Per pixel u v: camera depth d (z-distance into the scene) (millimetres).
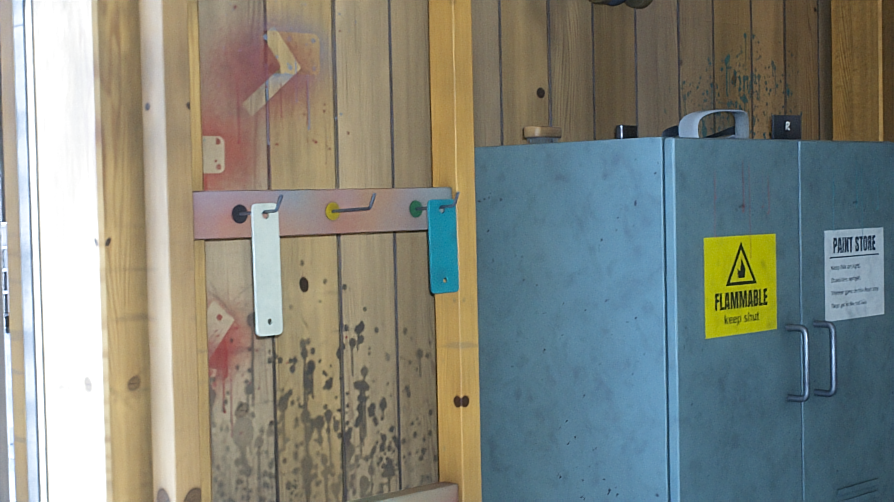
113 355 2056
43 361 2182
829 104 3678
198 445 2062
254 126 2442
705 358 2288
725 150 2319
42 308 2179
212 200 2086
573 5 2997
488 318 2530
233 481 2421
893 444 2695
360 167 2605
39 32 2142
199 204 2071
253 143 2441
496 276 2512
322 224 2226
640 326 2285
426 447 2727
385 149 2645
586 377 2371
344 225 2256
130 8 2069
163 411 2050
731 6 3384
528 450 2473
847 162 2572
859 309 2605
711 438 2302
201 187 2156
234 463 2422
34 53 2165
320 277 2546
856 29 3564
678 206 2236
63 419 2138
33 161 2175
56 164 2122
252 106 2439
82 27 2052
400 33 2669
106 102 2044
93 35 2034
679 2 3247
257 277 2061
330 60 2556
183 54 2037
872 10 3530
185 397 2046
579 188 2365
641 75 3156
